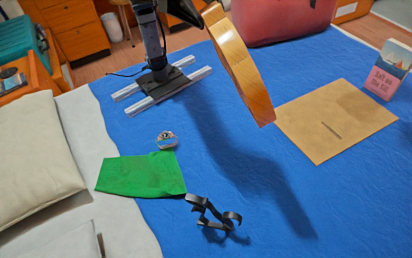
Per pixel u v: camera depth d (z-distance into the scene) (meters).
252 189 0.781
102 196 0.812
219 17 0.432
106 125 0.990
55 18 1.939
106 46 2.304
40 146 0.793
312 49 1.184
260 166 0.827
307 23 1.171
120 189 0.814
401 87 0.995
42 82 1.233
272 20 1.116
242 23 1.144
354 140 0.853
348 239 0.671
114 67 2.299
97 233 0.742
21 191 0.708
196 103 1.022
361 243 0.662
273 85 1.052
